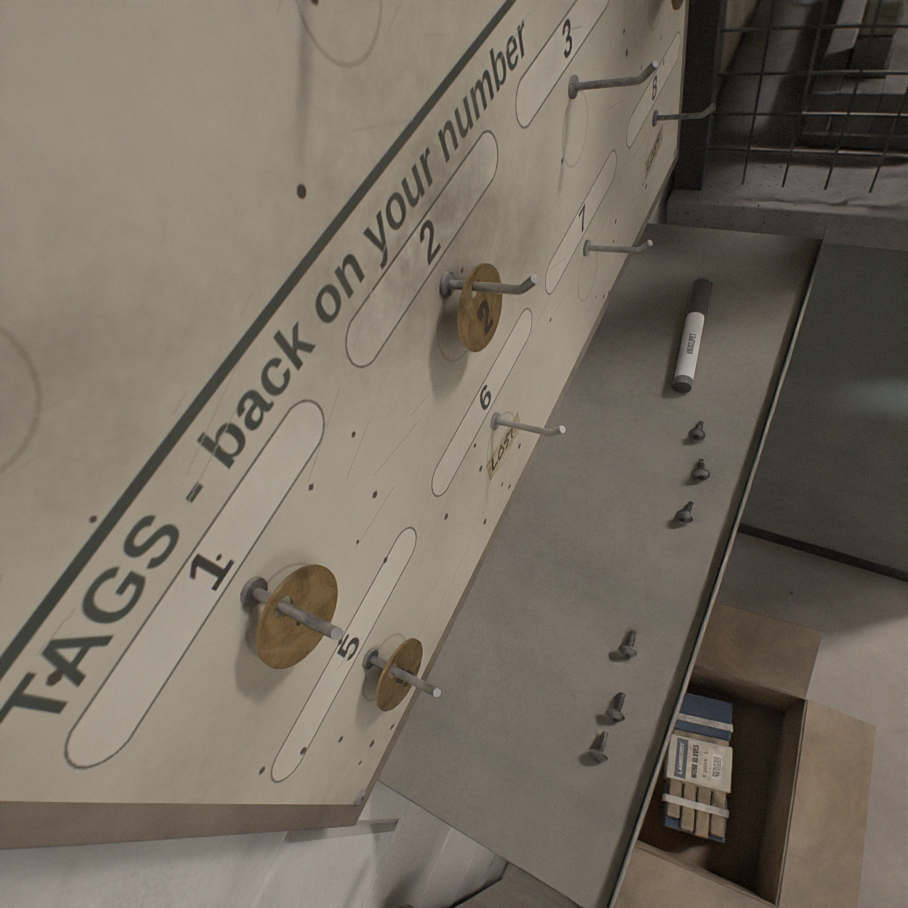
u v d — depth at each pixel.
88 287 0.134
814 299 0.727
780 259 0.575
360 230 0.209
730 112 0.601
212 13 0.140
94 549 0.154
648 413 0.528
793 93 0.719
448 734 0.436
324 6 0.167
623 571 0.462
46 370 0.131
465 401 0.323
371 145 0.201
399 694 0.318
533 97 0.291
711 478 0.481
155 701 0.188
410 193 0.228
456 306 0.284
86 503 0.148
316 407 0.216
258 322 0.181
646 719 0.405
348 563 0.266
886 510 1.018
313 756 0.288
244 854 0.317
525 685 0.438
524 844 0.387
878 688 1.143
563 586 0.469
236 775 0.237
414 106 0.215
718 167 0.688
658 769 0.378
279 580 0.226
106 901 0.236
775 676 1.029
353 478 0.250
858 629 1.204
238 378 0.180
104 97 0.125
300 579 0.211
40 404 0.132
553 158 0.332
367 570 0.283
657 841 1.114
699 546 0.455
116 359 0.145
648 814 1.140
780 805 0.999
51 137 0.119
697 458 0.493
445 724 0.440
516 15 0.256
